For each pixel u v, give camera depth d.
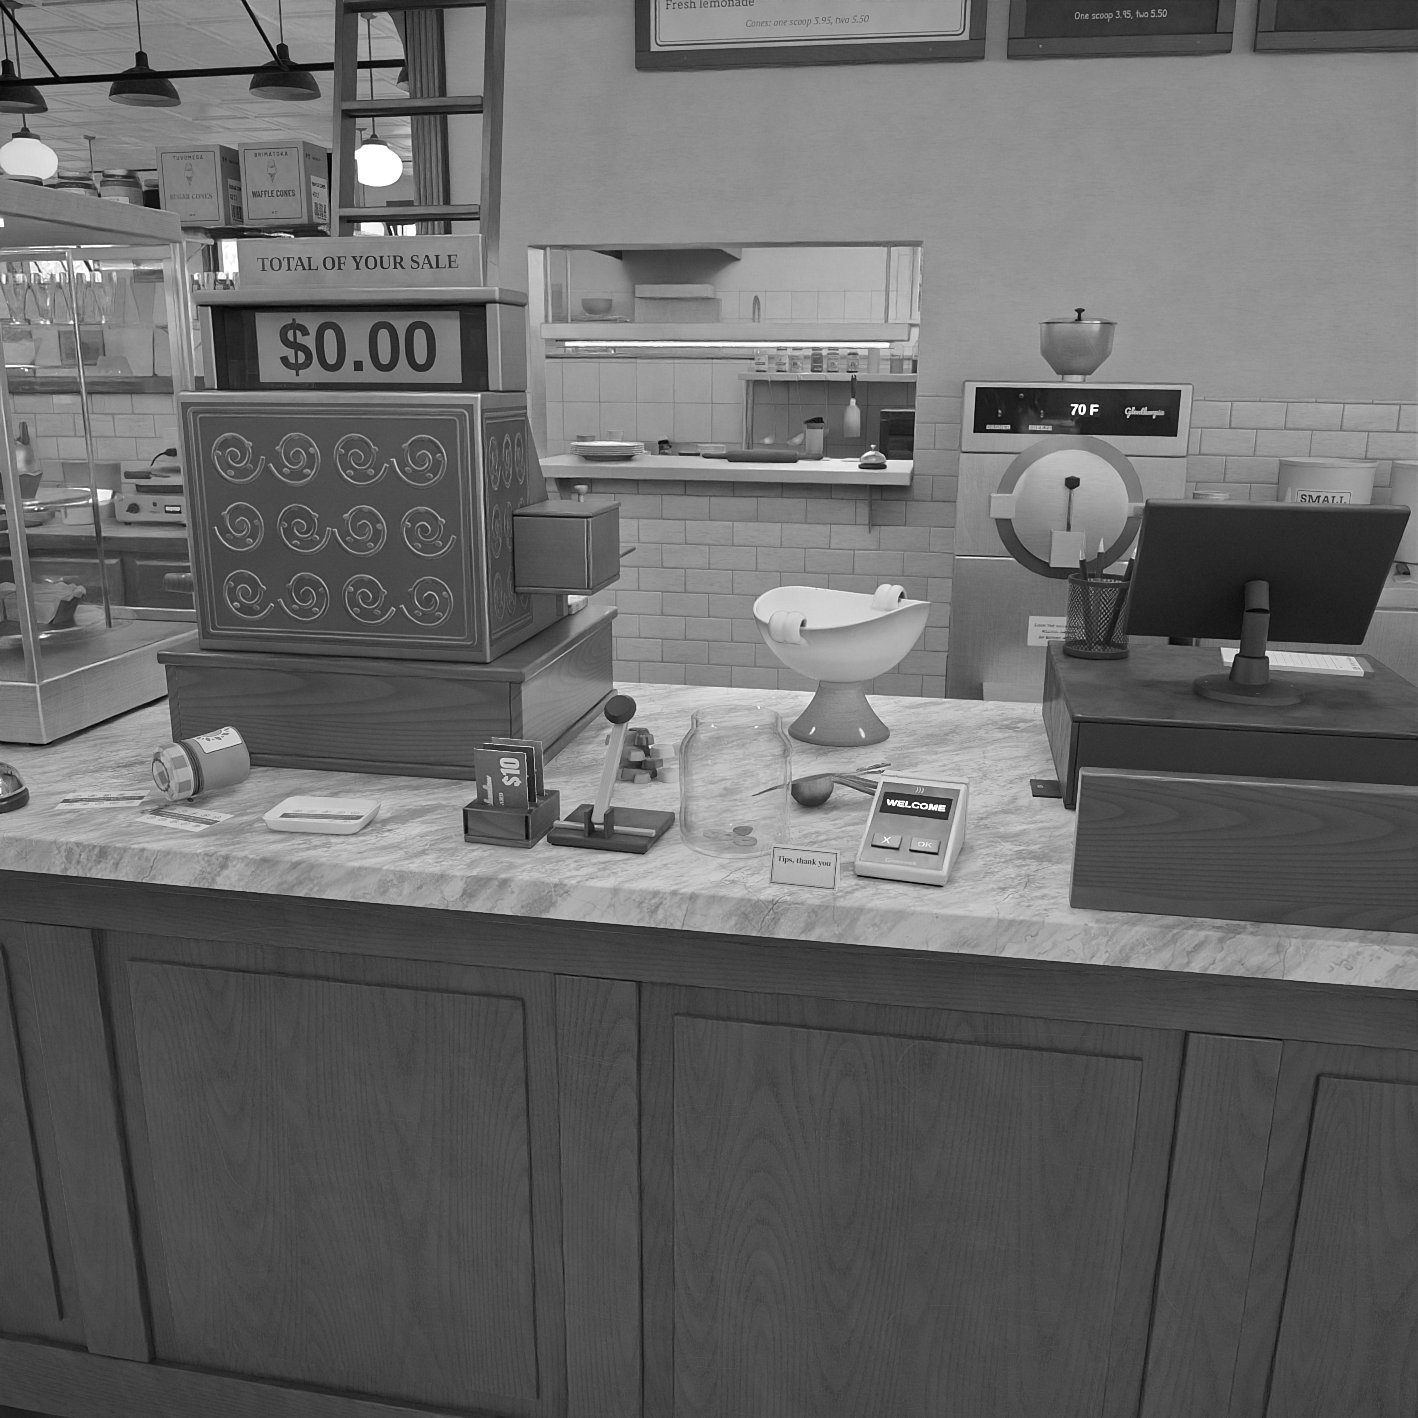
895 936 1.134
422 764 1.476
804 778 1.408
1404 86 3.386
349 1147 1.377
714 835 1.274
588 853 1.251
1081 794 1.100
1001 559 3.215
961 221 3.678
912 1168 1.257
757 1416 1.368
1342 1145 1.169
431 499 1.405
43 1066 1.436
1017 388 3.101
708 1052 1.266
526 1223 1.359
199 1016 1.370
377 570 1.438
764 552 4.028
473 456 1.384
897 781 1.271
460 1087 1.331
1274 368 3.622
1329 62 3.405
